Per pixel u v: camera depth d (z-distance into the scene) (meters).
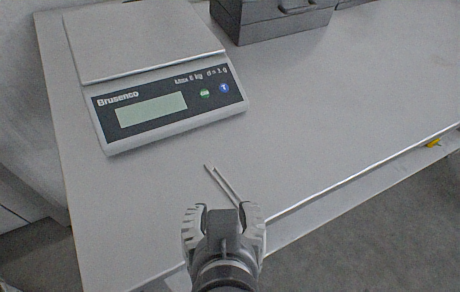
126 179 0.369
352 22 0.676
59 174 1.015
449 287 1.158
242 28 0.537
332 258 1.186
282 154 0.417
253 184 0.382
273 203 0.368
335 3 0.607
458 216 1.363
